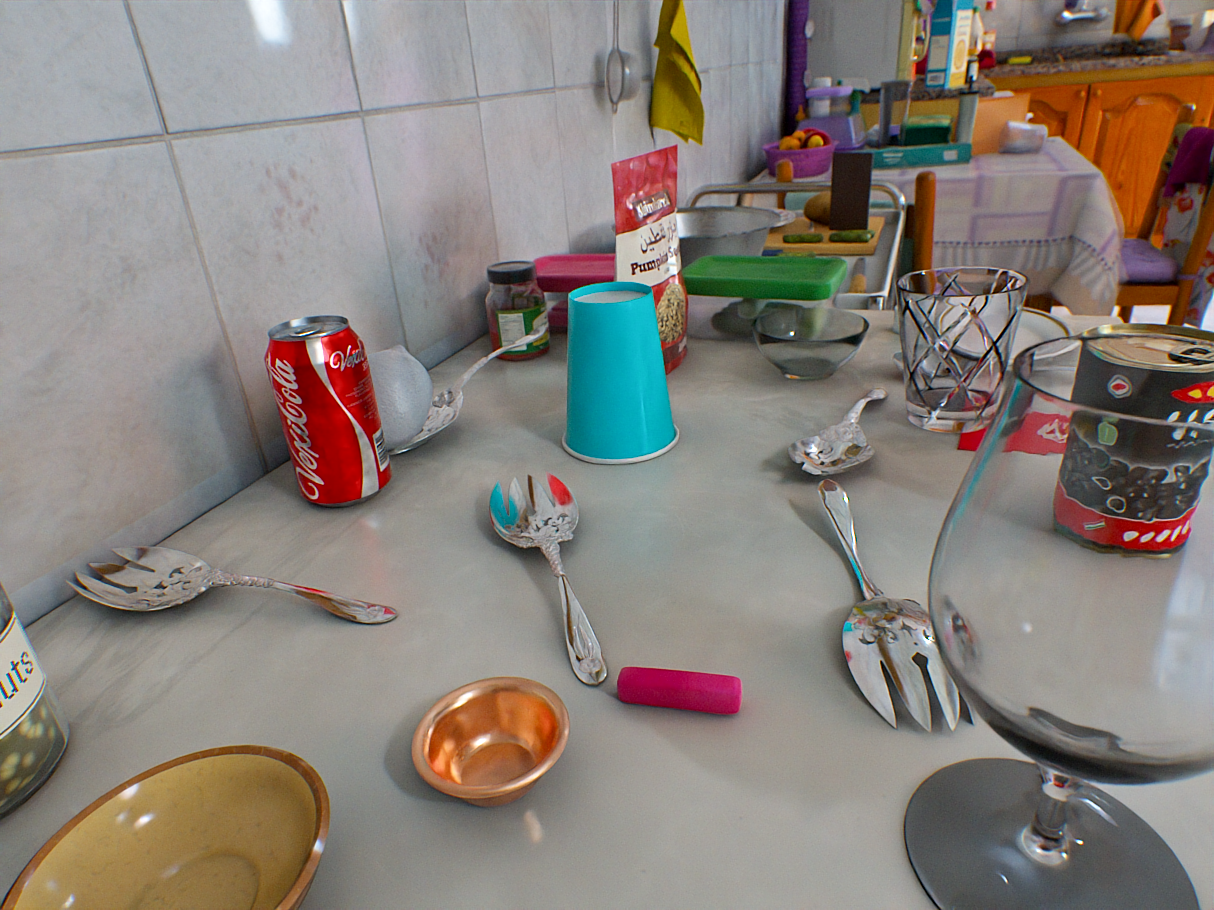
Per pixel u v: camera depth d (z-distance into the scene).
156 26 0.493
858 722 0.341
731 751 0.331
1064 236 1.843
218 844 0.298
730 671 0.374
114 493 0.494
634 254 0.668
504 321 0.780
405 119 0.730
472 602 0.438
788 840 0.292
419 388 0.593
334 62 0.638
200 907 0.280
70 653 0.423
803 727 0.340
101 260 0.473
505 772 0.329
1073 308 1.836
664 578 0.445
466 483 0.567
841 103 2.499
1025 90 3.529
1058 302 2.106
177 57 0.508
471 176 0.844
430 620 0.426
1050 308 1.959
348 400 0.514
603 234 1.208
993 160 2.054
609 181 1.211
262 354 0.595
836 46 2.531
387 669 0.393
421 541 0.499
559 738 0.312
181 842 0.298
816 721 0.343
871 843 0.289
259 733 0.360
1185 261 2.007
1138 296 2.058
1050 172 1.810
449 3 0.778
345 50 0.648
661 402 0.580
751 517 0.498
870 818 0.299
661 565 0.457
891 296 1.457
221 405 0.564
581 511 0.519
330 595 0.438
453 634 0.414
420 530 0.512
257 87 0.568
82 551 0.478
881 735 0.334
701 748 0.334
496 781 0.325
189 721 0.370
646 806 0.310
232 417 0.574
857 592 0.422
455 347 0.845
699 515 0.504
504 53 0.885
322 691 0.382
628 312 0.544
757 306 0.787
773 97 2.373
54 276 0.448
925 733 0.333
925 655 0.349
